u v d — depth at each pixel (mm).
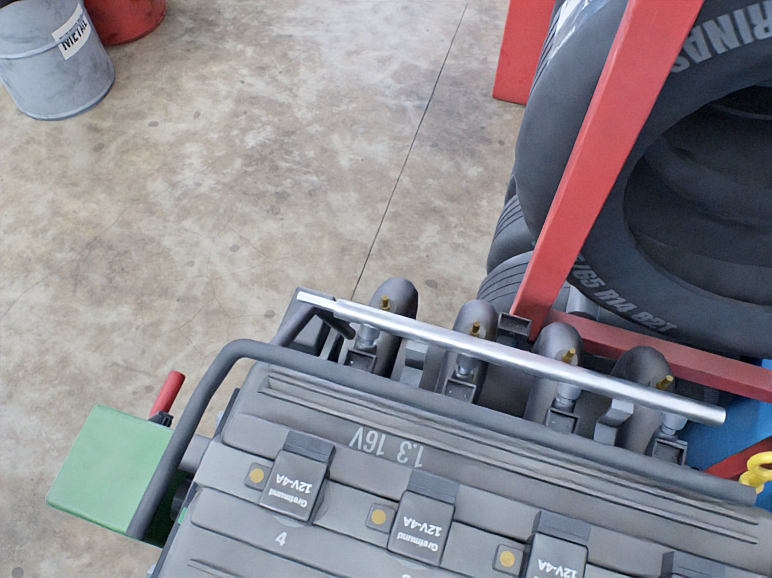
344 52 2393
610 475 421
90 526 1563
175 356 1789
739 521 410
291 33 2448
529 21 1947
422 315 1850
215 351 1797
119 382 1751
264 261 1941
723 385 772
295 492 378
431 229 1997
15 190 2082
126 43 2428
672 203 810
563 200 567
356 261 1940
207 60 2377
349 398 448
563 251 633
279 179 2096
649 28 397
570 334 566
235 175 2105
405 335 492
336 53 2390
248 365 1776
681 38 395
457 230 1995
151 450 731
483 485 423
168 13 2515
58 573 1508
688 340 784
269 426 426
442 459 432
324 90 2295
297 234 1989
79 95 2186
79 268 1932
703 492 407
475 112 2239
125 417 751
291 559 388
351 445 436
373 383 440
